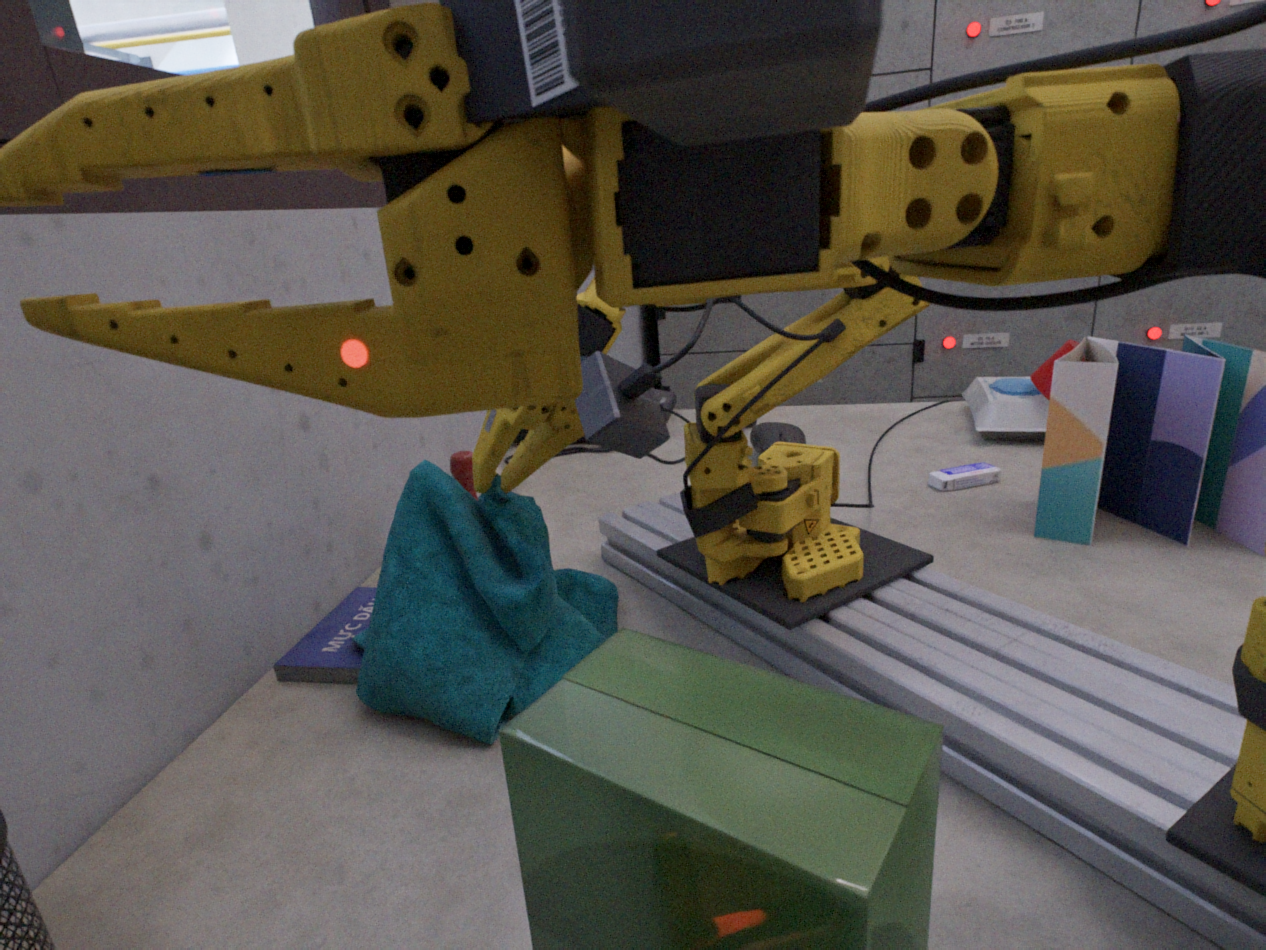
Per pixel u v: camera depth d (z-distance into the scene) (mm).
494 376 141
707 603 534
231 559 499
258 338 139
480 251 127
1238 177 137
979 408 892
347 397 143
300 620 570
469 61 118
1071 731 351
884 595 479
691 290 124
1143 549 597
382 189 893
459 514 454
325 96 120
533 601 449
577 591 534
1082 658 403
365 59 117
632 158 116
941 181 133
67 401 387
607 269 121
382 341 138
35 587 370
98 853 380
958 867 334
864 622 451
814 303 1906
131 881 362
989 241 149
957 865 335
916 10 1658
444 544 464
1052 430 597
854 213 125
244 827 388
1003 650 414
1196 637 482
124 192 541
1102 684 381
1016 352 1864
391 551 453
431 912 332
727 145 117
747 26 53
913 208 140
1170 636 485
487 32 114
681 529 600
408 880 349
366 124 120
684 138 87
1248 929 283
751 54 54
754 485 470
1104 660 409
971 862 336
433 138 121
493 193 124
